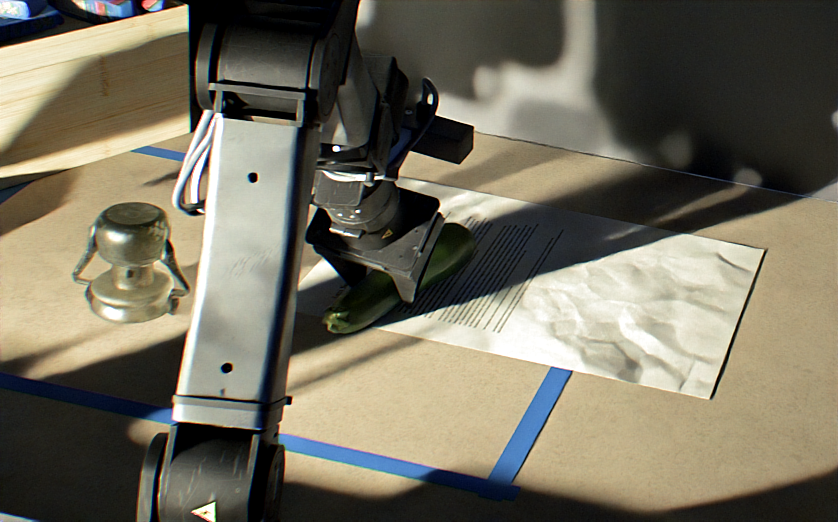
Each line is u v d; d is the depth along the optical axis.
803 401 1.509
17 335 1.463
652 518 1.331
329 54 1.081
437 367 1.490
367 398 1.435
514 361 1.513
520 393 1.468
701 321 1.614
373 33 1.922
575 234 1.744
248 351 1.062
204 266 1.070
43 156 1.717
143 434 1.356
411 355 1.503
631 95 1.887
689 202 1.844
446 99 1.936
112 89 1.755
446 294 1.604
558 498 1.340
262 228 1.069
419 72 1.930
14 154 1.689
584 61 1.882
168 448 1.046
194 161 1.150
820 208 1.868
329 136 1.283
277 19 1.081
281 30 1.069
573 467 1.380
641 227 1.775
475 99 1.929
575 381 1.495
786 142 1.871
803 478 1.403
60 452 1.324
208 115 1.150
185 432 1.061
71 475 1.300
